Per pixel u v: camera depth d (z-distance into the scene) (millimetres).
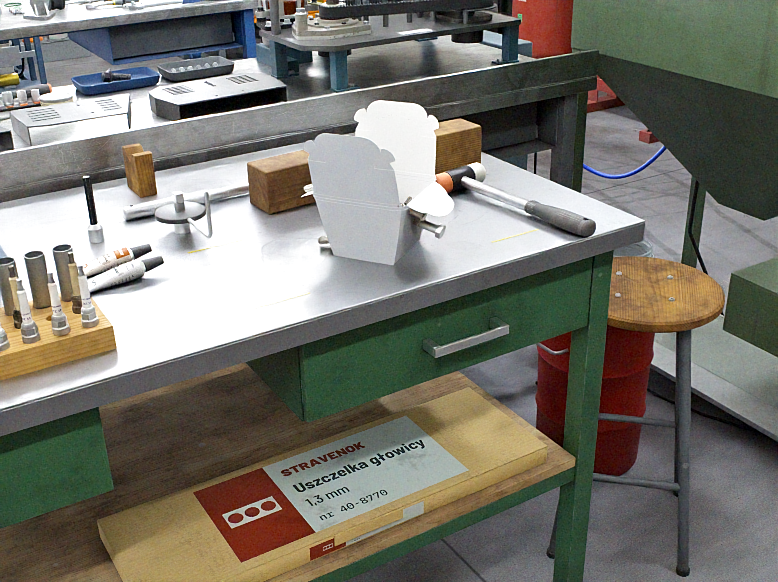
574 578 1735
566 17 5250
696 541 2025
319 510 1449
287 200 1492
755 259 3322
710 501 2144
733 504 2132
